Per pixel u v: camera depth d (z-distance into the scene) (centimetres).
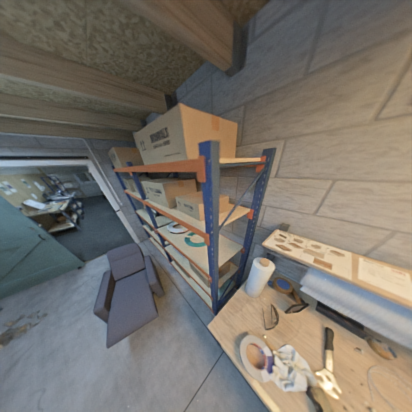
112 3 37.0
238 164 42.8
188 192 93.9
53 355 101.1
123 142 167.6
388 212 40.8
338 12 31.7
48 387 86.1
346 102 37.0
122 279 143.3
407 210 38.0
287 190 59.9
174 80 71.5
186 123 37.8
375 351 50.3
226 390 81.2
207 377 86.6
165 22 33.0
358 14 30.1
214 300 96.0
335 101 38.3
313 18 34.6
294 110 45.6
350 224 49.1
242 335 57.4
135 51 52.5
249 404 76.1
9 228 130.9
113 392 82.8
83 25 42.2
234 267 123.1
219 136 49.7
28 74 49.9
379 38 29.7
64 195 419.7
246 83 52.3
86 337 111.0
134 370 91.3
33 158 123.0
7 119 105.9
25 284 157.9
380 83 32.0
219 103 64.3
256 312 65.9
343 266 42.9
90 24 42.0
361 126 37.1
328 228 55.0
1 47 44.7
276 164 58.2
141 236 247.7
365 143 37.9
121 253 158.9
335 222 52.2
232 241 108.5
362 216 45.6
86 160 150.1
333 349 50.5
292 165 53.8
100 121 105.5
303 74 40.4
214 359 94.4
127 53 53.2
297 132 47.8
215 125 46.0
